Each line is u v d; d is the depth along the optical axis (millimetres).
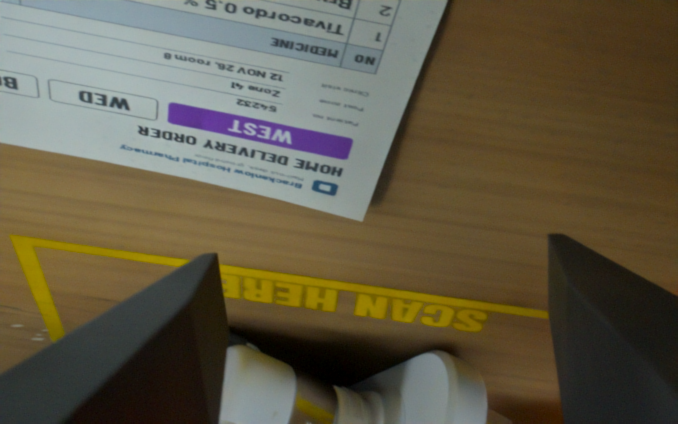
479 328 325
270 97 232
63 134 254
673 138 233
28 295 342
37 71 233
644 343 94
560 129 234
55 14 216
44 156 268
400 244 287
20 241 309
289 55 219
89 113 245
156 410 104
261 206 277
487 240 280
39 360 98
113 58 226
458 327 326
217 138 248
